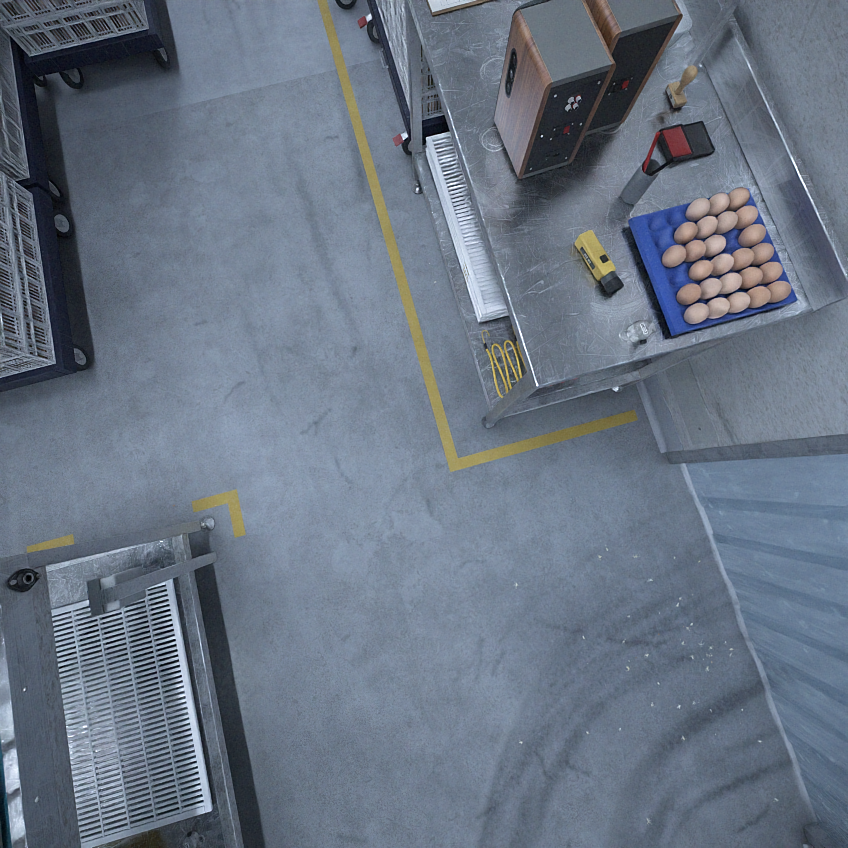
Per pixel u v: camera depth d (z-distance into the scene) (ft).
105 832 4.340
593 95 2.572
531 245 3.077
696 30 3.289
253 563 5.517
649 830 5.014
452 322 6.018
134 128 6.541
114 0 5.577
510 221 3.108
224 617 5.415
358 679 5.291
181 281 6.140
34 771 2.692
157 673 4.566
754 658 5.303
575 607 5.409
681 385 5.013
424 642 5.354
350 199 6.330
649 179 2.865
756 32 3.132
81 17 5.665
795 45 2.904
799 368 3.510
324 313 6.050
